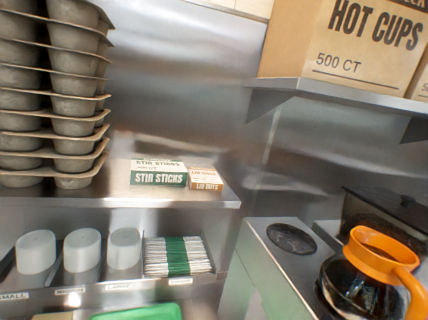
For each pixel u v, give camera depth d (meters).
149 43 0.649
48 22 0.394
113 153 0.731
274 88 0.572
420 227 0.556
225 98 0.758
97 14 0.426
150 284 0.636
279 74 0.600
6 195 0.441
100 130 0.552
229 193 0.612
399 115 0.969
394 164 1.066
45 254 0.623
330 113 0.879
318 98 0.698
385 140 0.999
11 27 0.382
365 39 0.511
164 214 0.820
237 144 0.828
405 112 0.689
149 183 0.583
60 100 0.431
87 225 0.763
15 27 0.385
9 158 0.443
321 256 0.635
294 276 0.544
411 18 0.517
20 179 0.465
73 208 0.731
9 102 0.415
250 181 0.898
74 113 0.448
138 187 0.563
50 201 0.460
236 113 0.786
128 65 0.655
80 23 0.404
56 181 0.493
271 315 0.577
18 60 0.403
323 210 1.056
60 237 0.755
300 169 0.938
